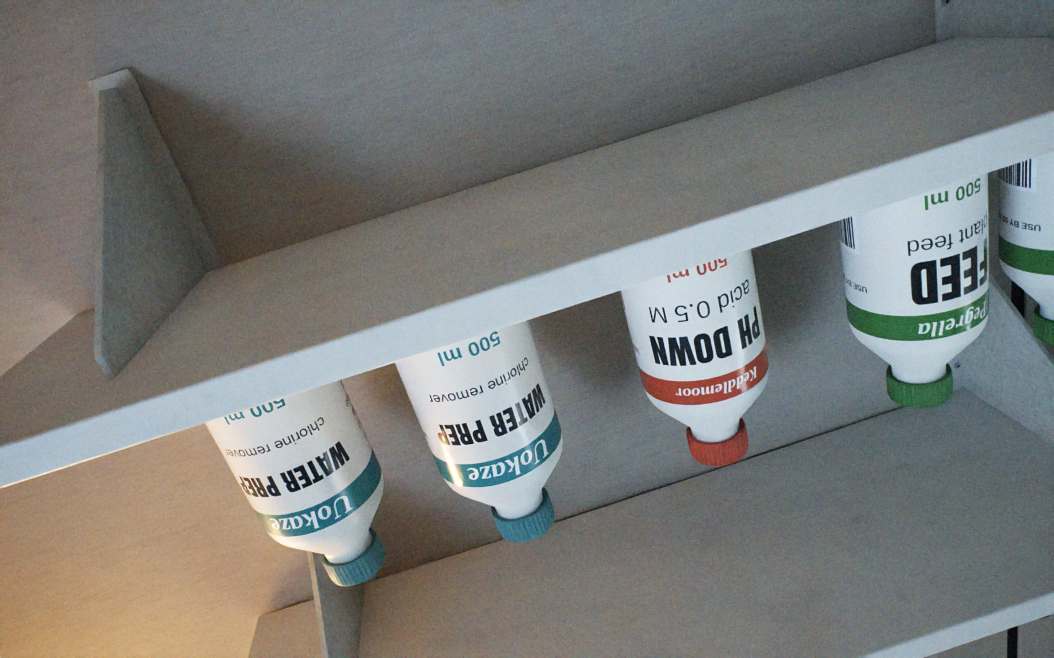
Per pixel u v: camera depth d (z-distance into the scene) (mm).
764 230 289
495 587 529
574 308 510
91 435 282
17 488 502
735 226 286
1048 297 429
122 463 506
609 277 287
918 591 426
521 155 463
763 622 437
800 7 452
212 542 542
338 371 286
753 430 573
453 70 437
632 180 369
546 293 286
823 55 465
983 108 315
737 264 369
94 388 310
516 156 463
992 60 386
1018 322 495
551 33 437
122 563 538
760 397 561
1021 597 403
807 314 539
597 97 456
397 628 518
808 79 470
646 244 284
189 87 420
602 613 479
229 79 421
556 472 561
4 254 441
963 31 459
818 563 465
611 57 447
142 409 281
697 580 481
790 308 535
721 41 453
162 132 427
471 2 424
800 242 515
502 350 358
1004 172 417
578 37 440
